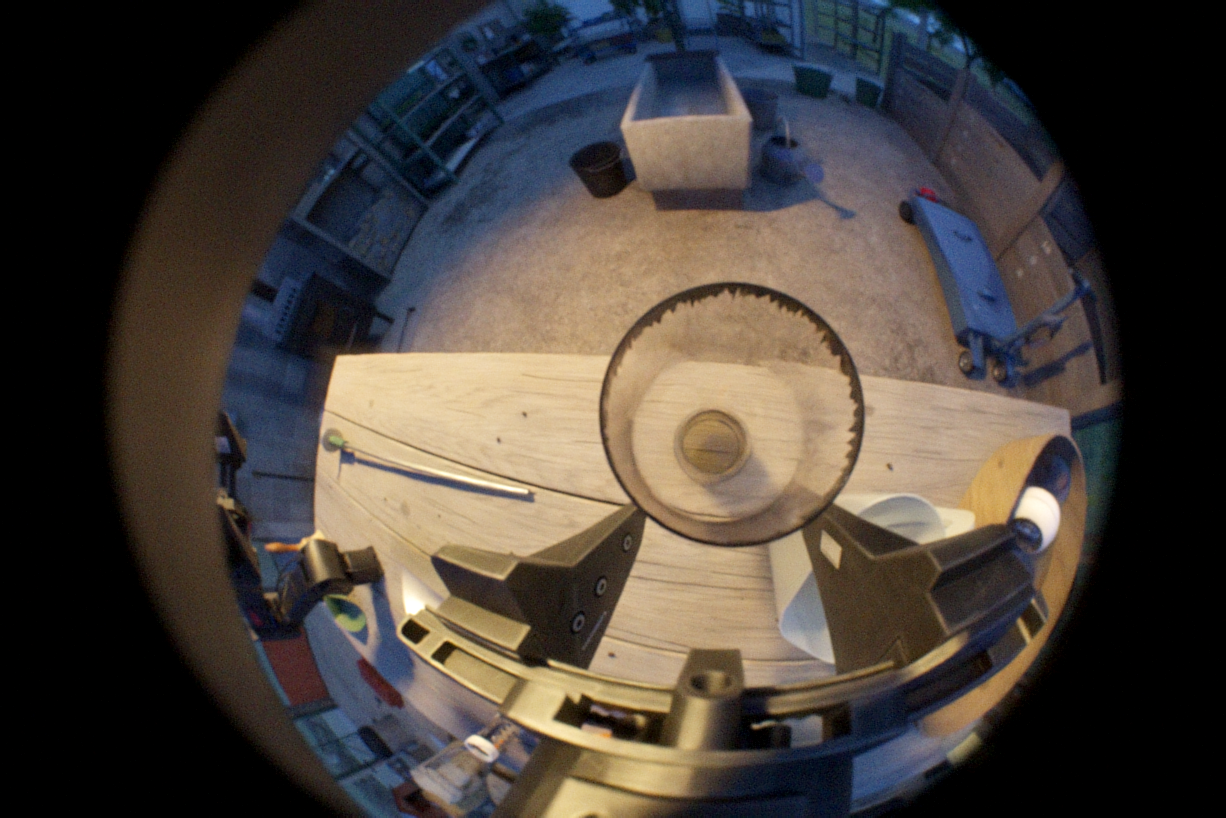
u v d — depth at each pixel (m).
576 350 1.249
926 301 0.794
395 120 1.237
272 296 1.022
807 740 0.106
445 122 1.821
